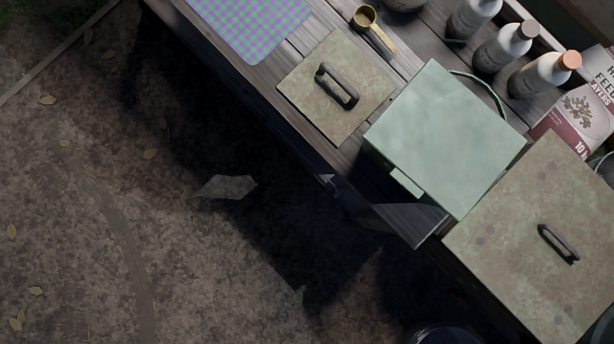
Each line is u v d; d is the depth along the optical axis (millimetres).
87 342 1802
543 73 938
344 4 1076
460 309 1871
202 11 1059
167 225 1857
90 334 1805
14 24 1904
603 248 1190
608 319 1253
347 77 1052
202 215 1860
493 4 932
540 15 1210
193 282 1840
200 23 1059
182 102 1900
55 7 1911
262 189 1880
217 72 1640
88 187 1856
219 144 1890
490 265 1174
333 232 1882
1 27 1909
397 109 841
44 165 1856
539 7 1192
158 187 1865
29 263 1820
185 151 1880
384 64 1067
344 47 1058
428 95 846
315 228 1882
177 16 1652
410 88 846
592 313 1174
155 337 1809
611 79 1584
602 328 1250
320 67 1005
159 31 1922
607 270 1185
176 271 1836
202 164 1879
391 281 1870
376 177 1043
